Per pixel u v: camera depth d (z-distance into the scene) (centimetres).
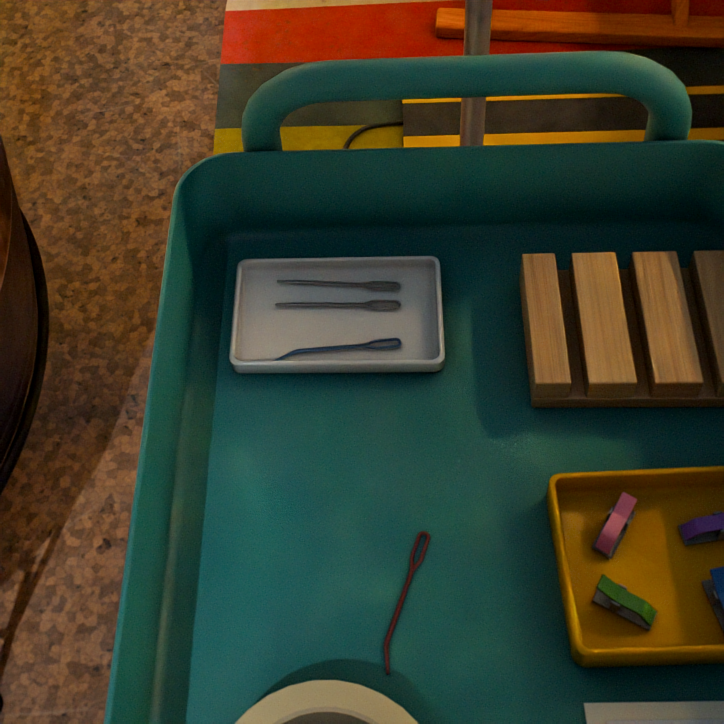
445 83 59.1
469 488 57.6
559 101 163.6
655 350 58.4
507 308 63.9
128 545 49.9
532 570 54.8
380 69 59.4
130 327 147.7
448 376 61.6
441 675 52.2
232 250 68.3
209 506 58.3
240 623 54.5
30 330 113.5
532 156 62.3
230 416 61.4
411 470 58.5
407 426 60.0
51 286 153.0
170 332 59.0
